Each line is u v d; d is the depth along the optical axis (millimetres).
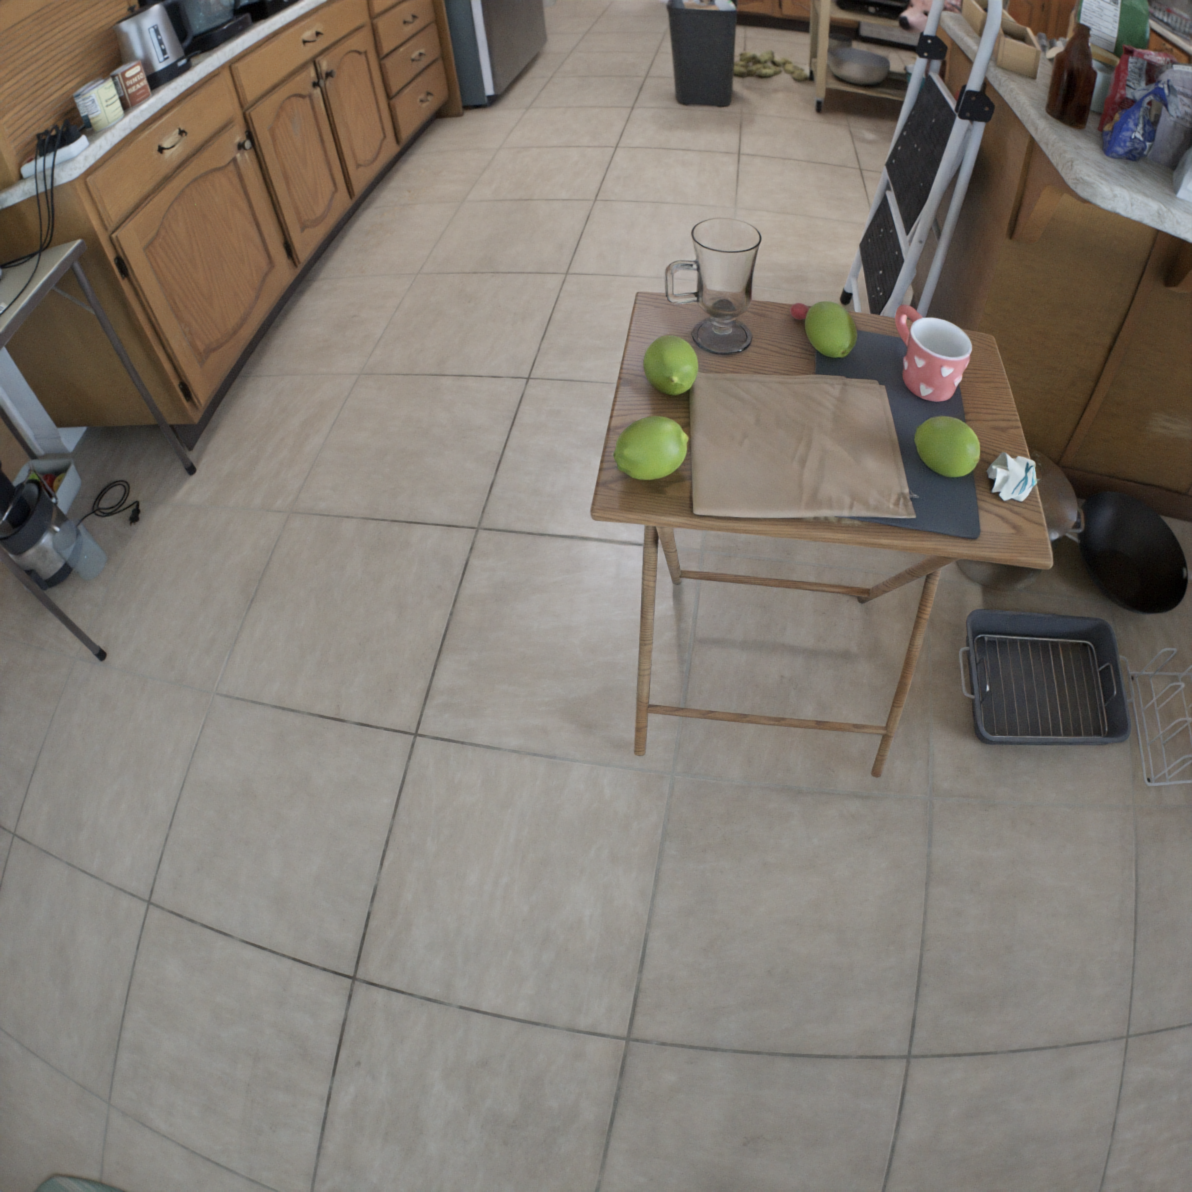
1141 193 663
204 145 1430
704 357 856
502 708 1368
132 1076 989
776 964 1096
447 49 2530
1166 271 985
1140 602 1355
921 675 1341
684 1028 1052
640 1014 1070
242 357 1951
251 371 1950
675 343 779
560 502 1605
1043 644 1347
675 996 1082
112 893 1190
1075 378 1269
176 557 1613
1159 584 1360
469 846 1236
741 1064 1012
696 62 2537
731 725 1322
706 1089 994
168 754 1349
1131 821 1134
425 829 1255
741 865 1189
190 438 1784
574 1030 1062
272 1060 1032
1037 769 1218
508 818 1259
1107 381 1241
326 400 1843
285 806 1286
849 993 1056
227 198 1570
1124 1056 895
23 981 1070
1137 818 1135
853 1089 966
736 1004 1067
